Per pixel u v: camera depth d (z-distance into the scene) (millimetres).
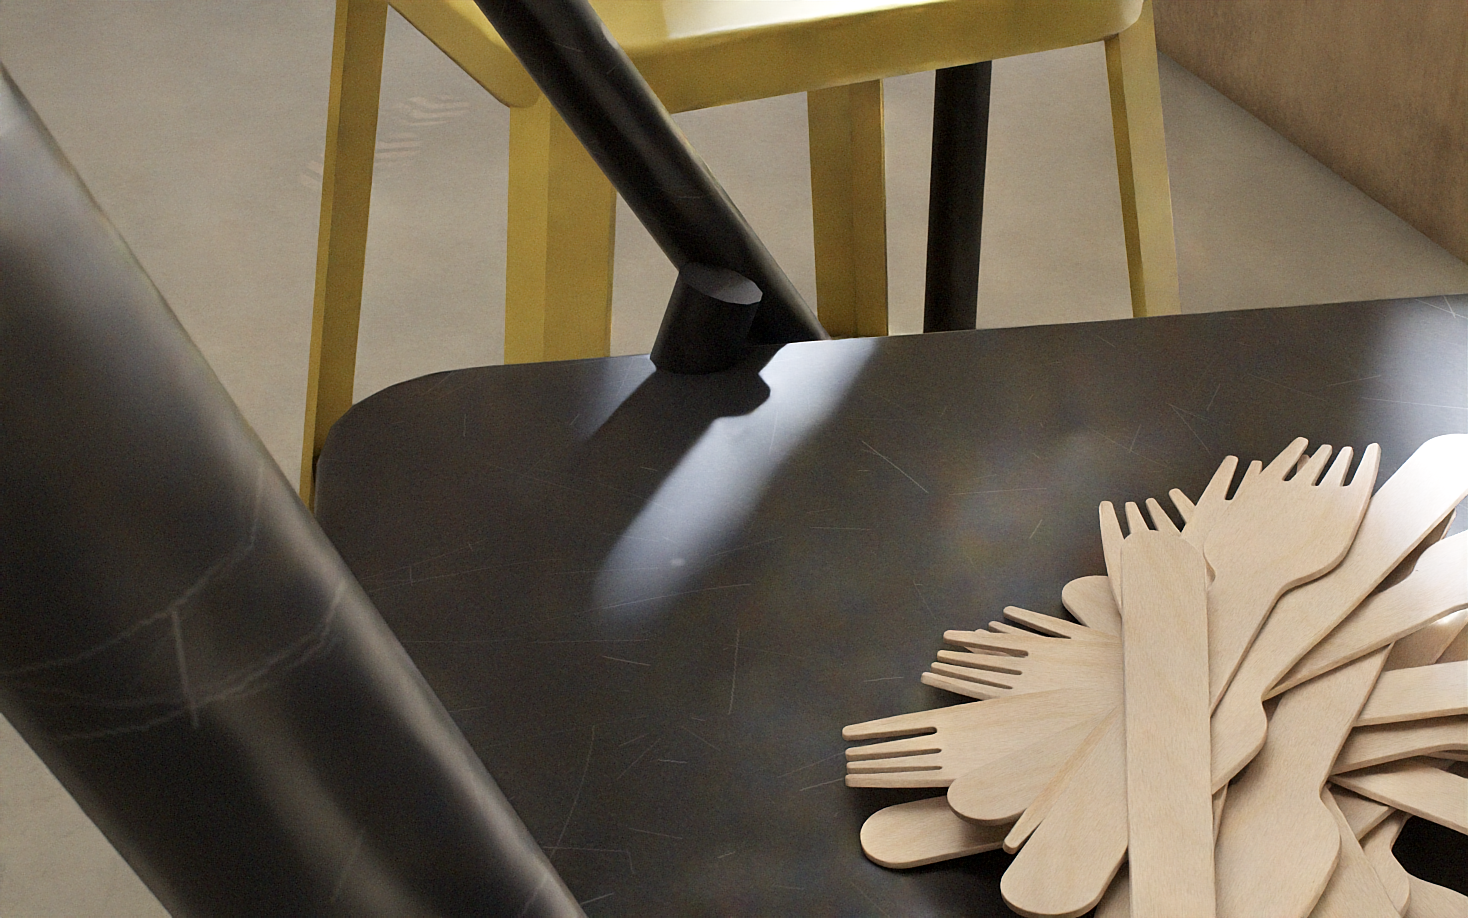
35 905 1022
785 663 413
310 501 1107
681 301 516
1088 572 440
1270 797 345
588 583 438
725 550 449
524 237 762
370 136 1004
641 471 479
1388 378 516
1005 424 497
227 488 120
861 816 371
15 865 1048
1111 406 505
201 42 2175
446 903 133
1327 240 1708
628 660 414
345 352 1068
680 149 518
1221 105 1986
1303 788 345
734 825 370
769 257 542
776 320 542
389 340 1562
